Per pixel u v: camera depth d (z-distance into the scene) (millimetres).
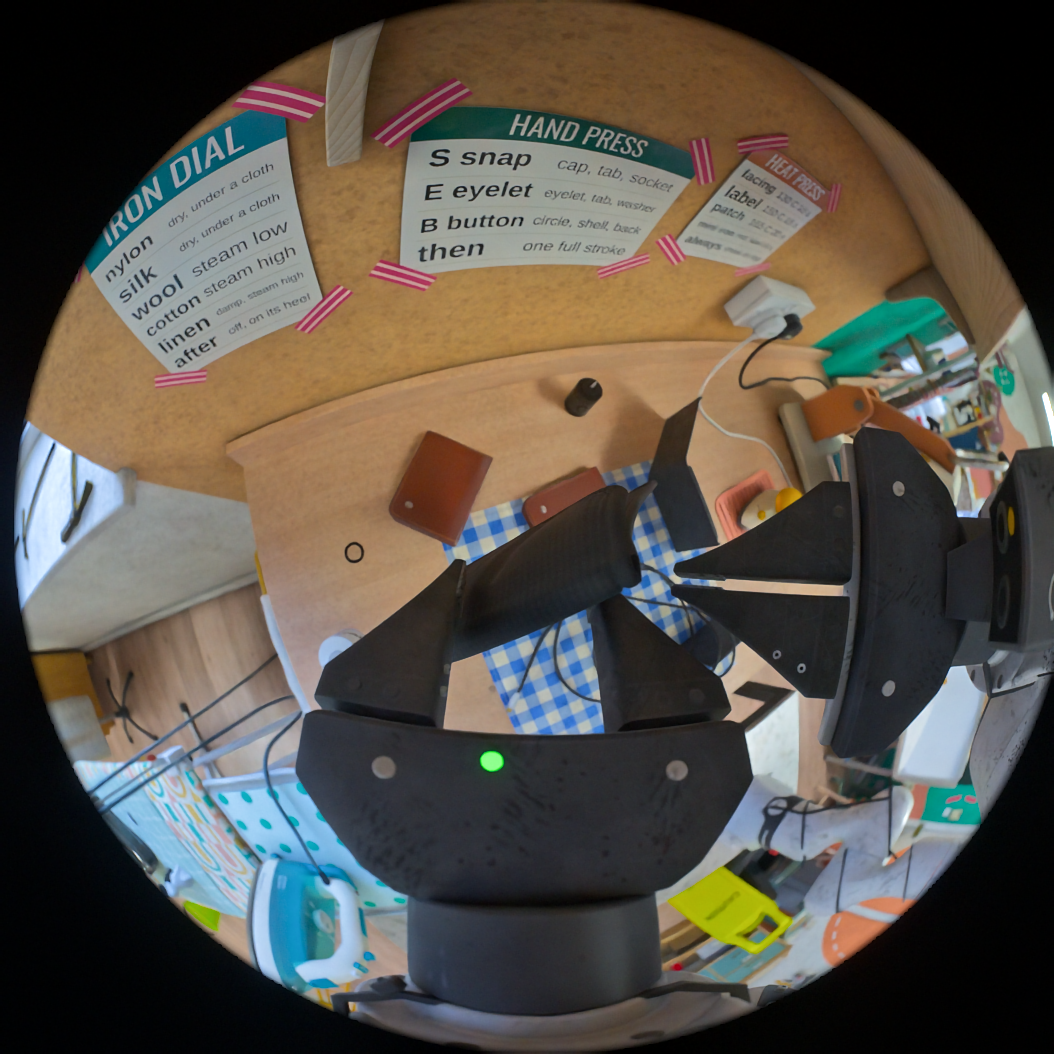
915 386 1495
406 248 191
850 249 250
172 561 492
